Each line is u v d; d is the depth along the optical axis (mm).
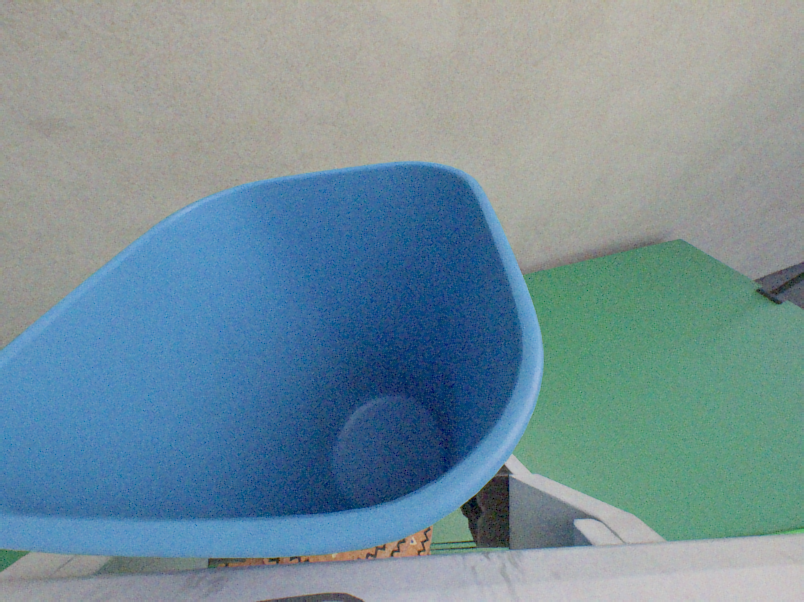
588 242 813
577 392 479
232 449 61
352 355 104
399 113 355
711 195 908
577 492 61
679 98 530
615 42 399
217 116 289
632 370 531
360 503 98
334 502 89
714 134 662
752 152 802
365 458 108
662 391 508
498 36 335
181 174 313
